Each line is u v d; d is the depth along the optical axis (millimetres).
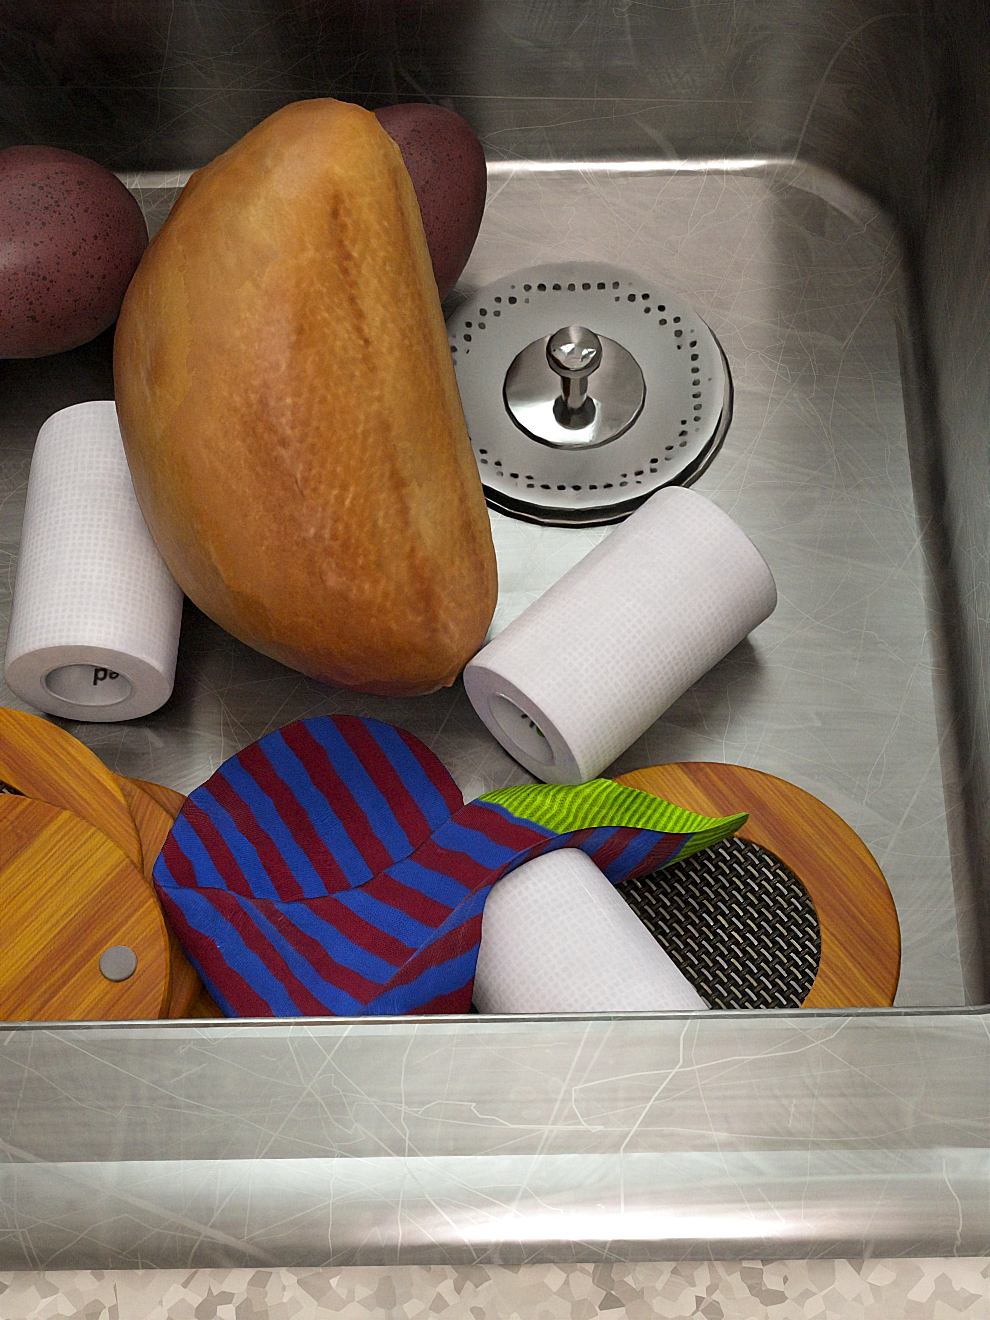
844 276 743
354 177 618
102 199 701
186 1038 440
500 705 656
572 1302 419
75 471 664
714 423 712
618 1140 429
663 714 675
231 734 675
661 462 708
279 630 626
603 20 718
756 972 630
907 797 661
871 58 717
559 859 599
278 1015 615
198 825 642
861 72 724
